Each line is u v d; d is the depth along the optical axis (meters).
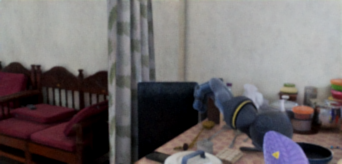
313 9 2.027
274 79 2.203
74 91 3.115
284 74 2.167
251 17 2.214
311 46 2.064
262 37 2.199
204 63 2.428
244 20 2.239
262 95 2.257
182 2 2.375
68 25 3.022
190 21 2.431
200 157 1.160
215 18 2.335
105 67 2.890
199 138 1.597
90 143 2.450
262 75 2.237
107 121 2.974
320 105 1.717
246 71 2.285
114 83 2.066
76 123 2.352
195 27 2.419
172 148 1.466
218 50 2.360
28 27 3.283
